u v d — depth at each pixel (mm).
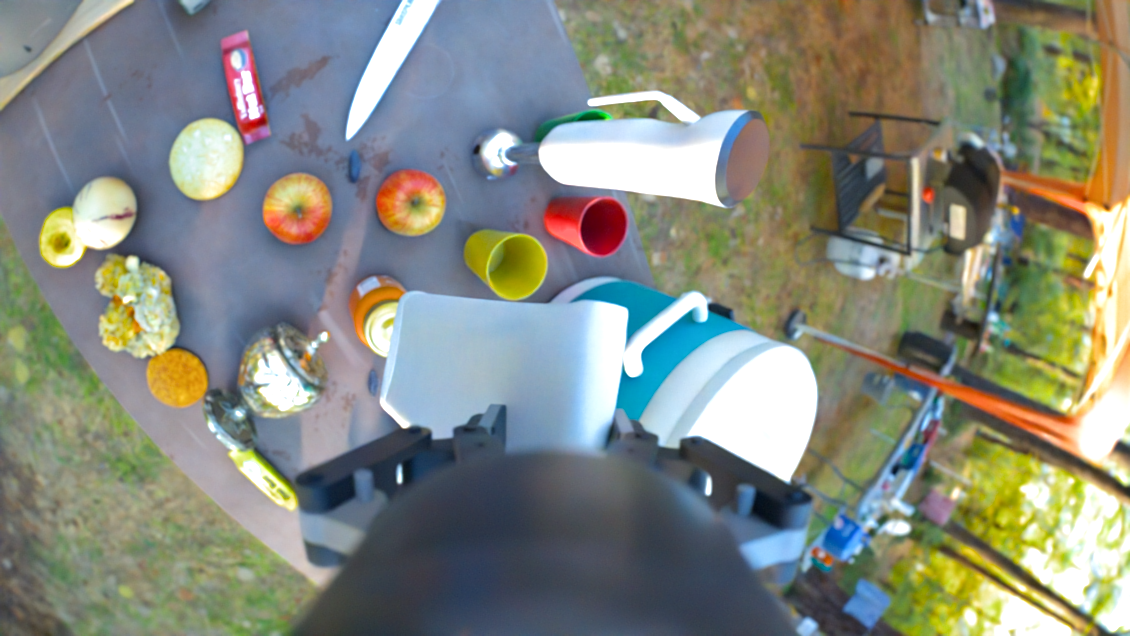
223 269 420
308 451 538
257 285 448
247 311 449
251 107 366
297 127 416
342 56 412
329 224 472
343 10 391
